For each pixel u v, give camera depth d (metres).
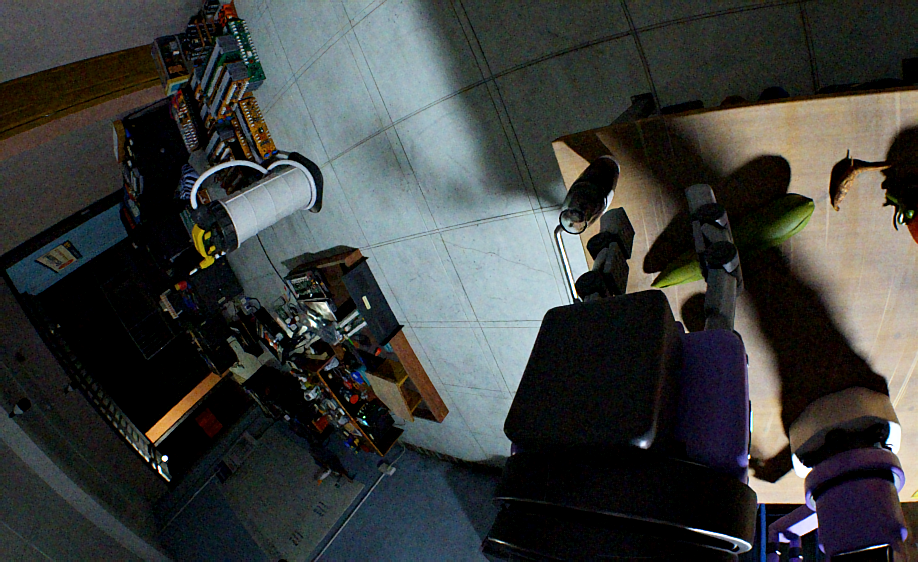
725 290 0.096
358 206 1.720
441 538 2.303
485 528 2.281
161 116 2.159
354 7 1.083
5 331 2.045
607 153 0.287
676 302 0.330
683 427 0.064
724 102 0.754
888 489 0.165
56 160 1.584
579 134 0.291
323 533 2.580
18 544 0.821
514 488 0.068
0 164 1.055
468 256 1.561
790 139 0.194
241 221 1.416
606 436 0.054
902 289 0.181
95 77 1.562
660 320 0.064
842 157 0.173
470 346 1.902
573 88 0.965
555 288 1.434
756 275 0.269
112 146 2.153
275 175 1.606
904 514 0.628
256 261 2.750
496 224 1.400
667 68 0.790
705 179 0.253
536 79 1.001
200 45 1.340
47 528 1.162
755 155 0.218
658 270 0.323
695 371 0.071
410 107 1.267
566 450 0.062
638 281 0.341
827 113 0.165
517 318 1.627
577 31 0.848
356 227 1.816
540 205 1.262
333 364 2.568
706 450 0.057
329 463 3.463
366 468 3.247
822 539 0.195
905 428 0.222
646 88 0.857
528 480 0.066
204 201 2.593
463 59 1.061
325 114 1.478
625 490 0.053
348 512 2.768
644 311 0.067
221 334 4.509
